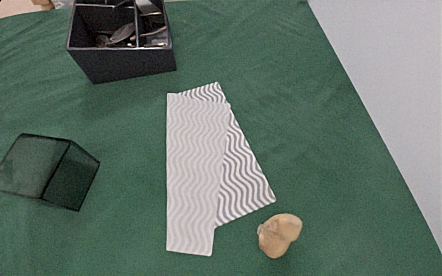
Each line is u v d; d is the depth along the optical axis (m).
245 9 0.562
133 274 0.274
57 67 0.448
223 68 0.455
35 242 0.289
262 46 0.492
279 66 0.461
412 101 0.314
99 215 0.308
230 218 0.308
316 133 0.382
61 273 0.272
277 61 0.469
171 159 0.338
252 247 0.292
